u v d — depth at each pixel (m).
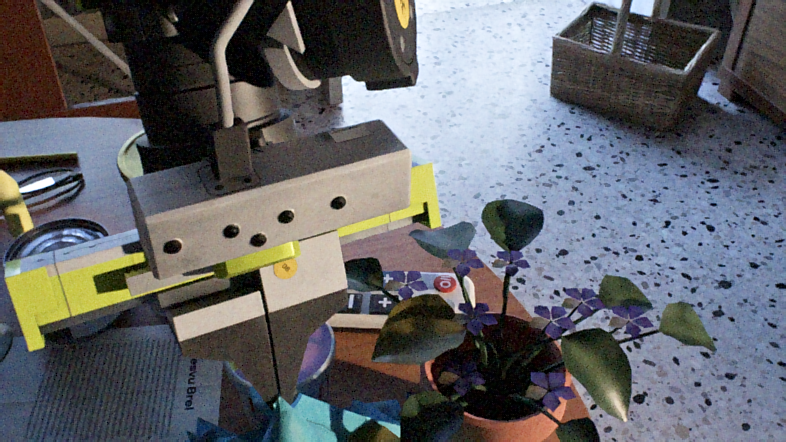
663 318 0.439
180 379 0.549
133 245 0.310
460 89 2.346
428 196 0.361
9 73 1.132
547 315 0.414
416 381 0.546
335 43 0.271
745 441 1.375
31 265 0.301
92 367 0.558
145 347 0.572
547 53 2.523
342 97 2.256
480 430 0.428
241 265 0.307
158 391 0.541
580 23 2.305
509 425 0.425
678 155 2.066
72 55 2.538
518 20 2.717
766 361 1.516
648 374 1.493
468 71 2.433
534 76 2.405
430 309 0.433
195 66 0.287
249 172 0.241
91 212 0.697
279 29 0.266
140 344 0.574
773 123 2.185
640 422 1.408
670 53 2.285
